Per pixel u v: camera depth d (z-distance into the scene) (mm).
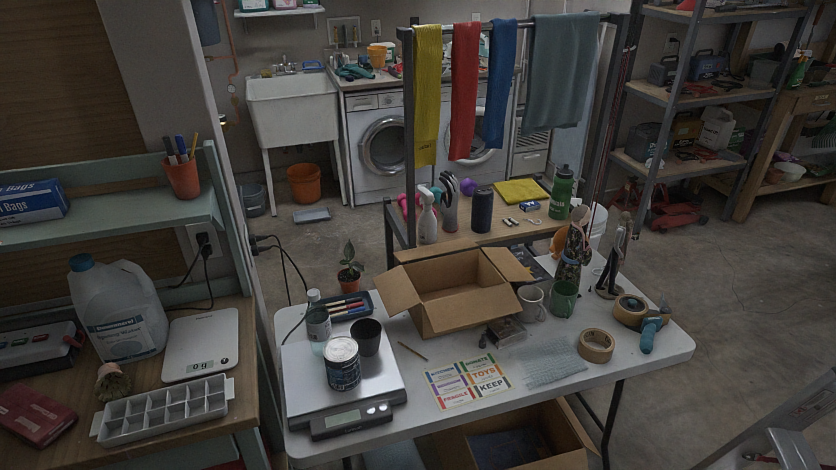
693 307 2624
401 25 3625
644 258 3007
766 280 2807
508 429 1988
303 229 3354
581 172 3383
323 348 1206
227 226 1231
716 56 2984
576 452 1637
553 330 1458
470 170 3722
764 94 2839
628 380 2218
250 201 3410
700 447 1933
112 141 1201
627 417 2054
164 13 1006
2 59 1050
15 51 1050
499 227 1799
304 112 3140
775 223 3323
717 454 1533
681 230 3268
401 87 3229
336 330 1472
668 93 2736
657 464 1876
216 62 3392
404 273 1463
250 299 1354
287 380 1264
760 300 2663
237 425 1027
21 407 1021
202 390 1088
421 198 1689
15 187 1015
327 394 1224
